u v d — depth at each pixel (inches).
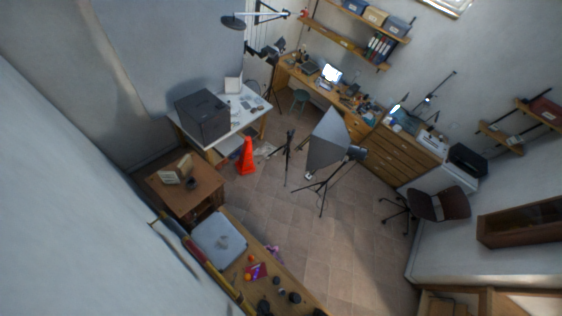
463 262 71.41
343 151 64.68
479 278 64.25
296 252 86.57
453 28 79.91
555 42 66.01
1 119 14.63
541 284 51.84
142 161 90.14
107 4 43.80
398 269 92.84
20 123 17.72
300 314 56.42
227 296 52.48
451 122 99.99
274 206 96.39
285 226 92.02
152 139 86.78
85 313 7.27
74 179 18.73
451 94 93.22
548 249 52.71
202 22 63.96
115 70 58.23
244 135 108.43
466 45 80.38
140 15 49.89
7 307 5.15
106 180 33.40
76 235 11.09
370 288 85.16
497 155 95.54
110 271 11.21
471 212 80.00
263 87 132.24
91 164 32.95
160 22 54.49
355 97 116.78
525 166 77.66
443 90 94.32
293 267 82.85
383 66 98.98
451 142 105.43
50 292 6.67
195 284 28.98
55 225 10.06
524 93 77.71
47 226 9.42
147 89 64.36
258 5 83.45
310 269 83.95
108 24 46.19
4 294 5.33
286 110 139.39
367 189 115.94
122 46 51.25
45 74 47.08
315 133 59.20
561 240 51.31
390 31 87.01
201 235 57.18
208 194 63.41
